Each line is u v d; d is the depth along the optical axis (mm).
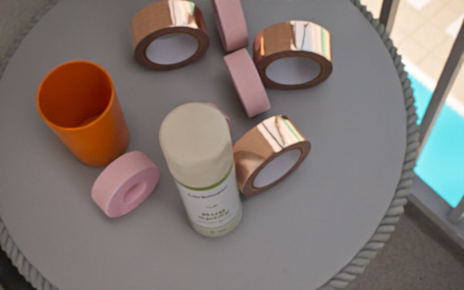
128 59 795
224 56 786
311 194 713
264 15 803
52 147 759
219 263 693
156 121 761
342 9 797
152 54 765
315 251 690
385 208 701
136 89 779
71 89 710
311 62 748
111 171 666
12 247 722
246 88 696
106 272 699
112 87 660
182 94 771
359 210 702
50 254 712
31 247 716
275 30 701
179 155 533
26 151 760
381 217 698
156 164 741
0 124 776
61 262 707
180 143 537
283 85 752
